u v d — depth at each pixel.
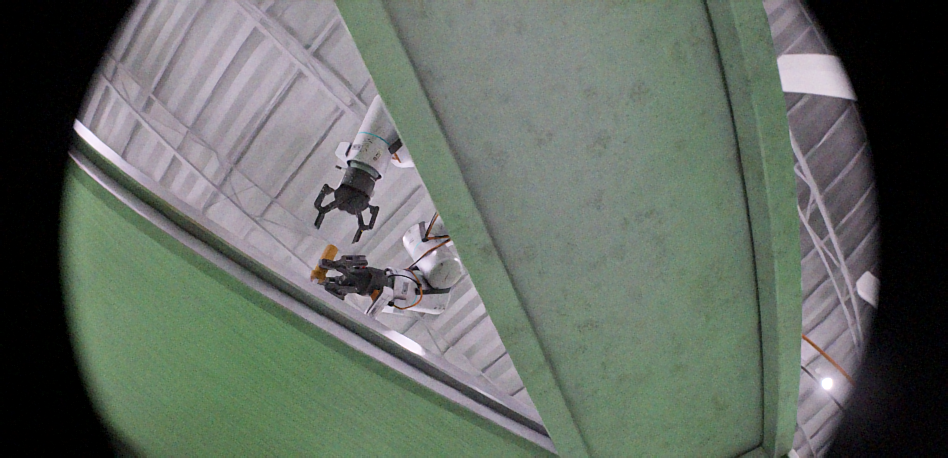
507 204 0.369
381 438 0.610
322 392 0.570
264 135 7.652
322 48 7.043
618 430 0.492
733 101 0.323
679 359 0.447
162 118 7.275
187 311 0.514
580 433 0.463
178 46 6.698
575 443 0.446
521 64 0.321
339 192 0.822
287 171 8.049
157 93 7.023
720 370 0.456
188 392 0.576
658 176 0.359
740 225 0.380
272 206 8.338
